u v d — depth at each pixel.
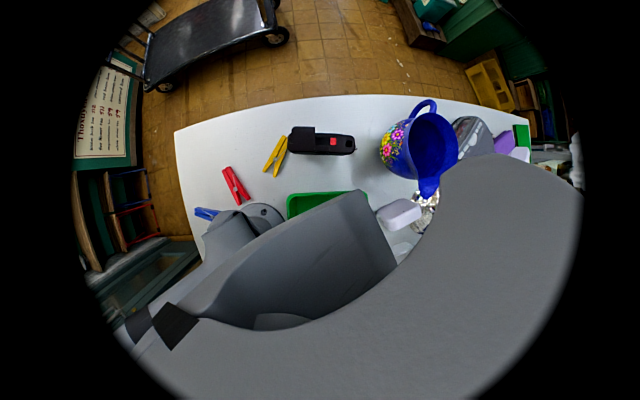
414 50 1.067
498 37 0.554
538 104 0.843
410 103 0.299
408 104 0.299
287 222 0.065
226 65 0.950
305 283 0.054
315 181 0.305
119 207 0.733
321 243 0.061
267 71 1.002
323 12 0.941
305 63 1.021
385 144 0.244
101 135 0.471
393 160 0.232
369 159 0.309
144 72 0.561
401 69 1.091
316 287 0.057
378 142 0.305
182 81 0.913
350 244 0.068
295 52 0.996
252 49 0.951
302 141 0.230
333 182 0.309
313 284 0.056
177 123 0.973
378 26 1.004
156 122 0.935
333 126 0.293
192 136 0.264
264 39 0.839
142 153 0.954
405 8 0.842
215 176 0.283
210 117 1.008
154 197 1.033
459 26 0.675
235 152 0.281
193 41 0.633
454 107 0.310
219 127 0.270
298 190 0.304
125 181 0.902
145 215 1.040
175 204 1.071
